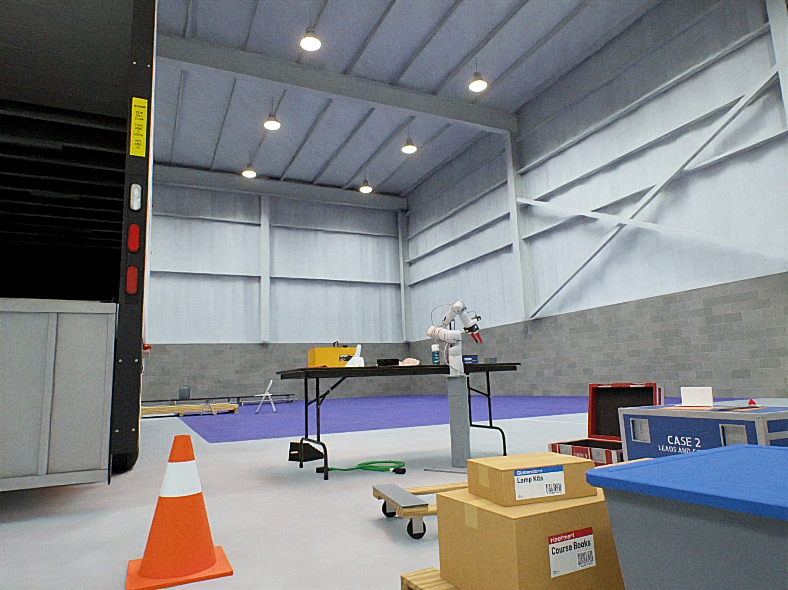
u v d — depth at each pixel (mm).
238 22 13388
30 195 7753
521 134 17810
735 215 11346
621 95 14257
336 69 15551
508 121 18202
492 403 12922
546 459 1267
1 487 2584
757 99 11033
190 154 20773
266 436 6607
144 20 3235
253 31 13455
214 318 21593
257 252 22838
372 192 25410
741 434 2219
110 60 4535
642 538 844
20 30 4120
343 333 23927
